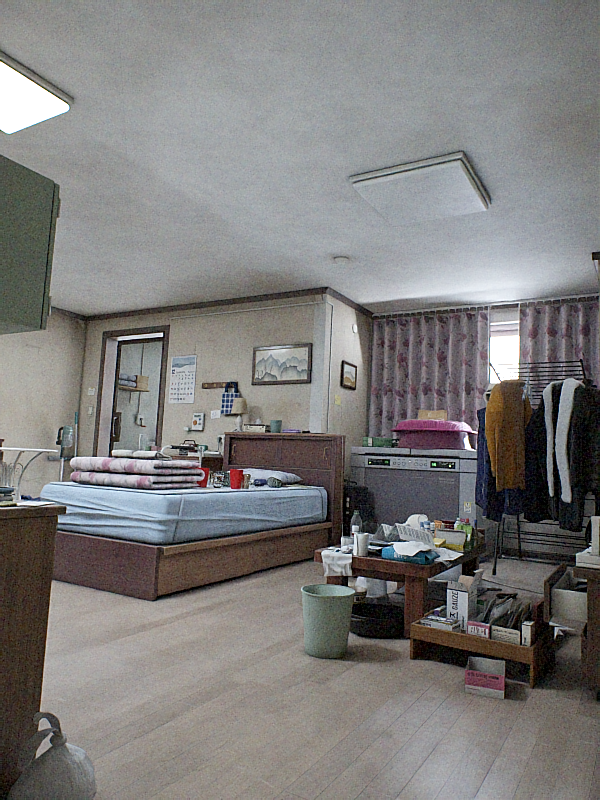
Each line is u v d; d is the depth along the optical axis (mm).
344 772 1440
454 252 4272
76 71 2425
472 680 1985
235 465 5293
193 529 3310
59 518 3512
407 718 1763
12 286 1083
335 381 5423
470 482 4722
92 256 4731
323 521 4742
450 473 4820
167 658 2184
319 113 2639
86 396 6763
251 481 4542
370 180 3150
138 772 1397
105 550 3219
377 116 2641
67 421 6656
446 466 4828
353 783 1393
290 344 5433
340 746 1571
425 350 5763
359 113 2625
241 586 3457
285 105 2591
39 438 6346
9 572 1284
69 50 2299
